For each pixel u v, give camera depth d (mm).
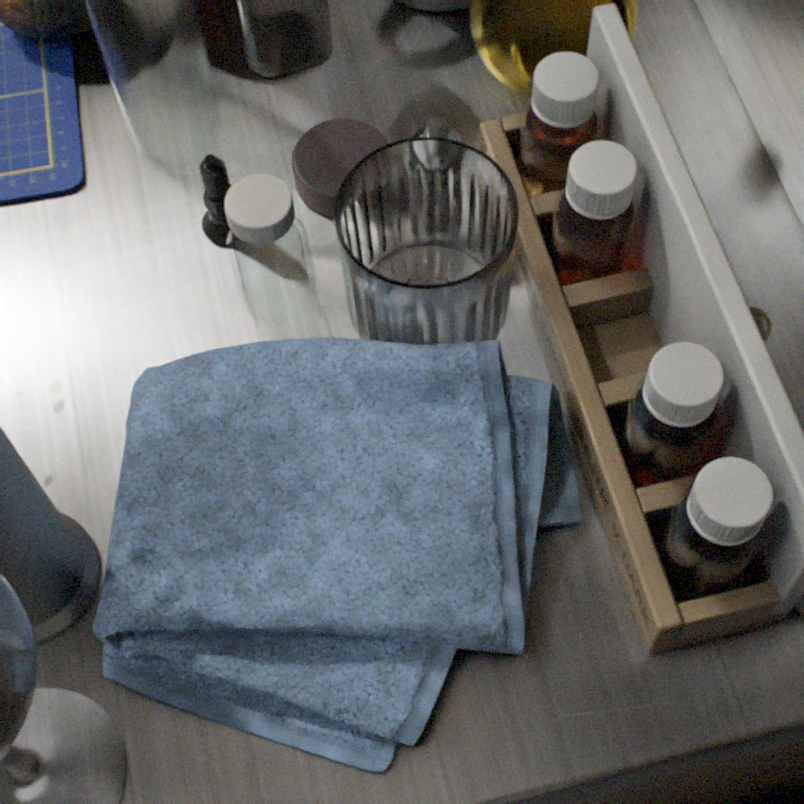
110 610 505
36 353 601
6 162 648
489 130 611
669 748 511
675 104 658
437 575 516
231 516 525
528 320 602
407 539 520
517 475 539
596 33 567
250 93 669
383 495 529
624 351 579
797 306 602
